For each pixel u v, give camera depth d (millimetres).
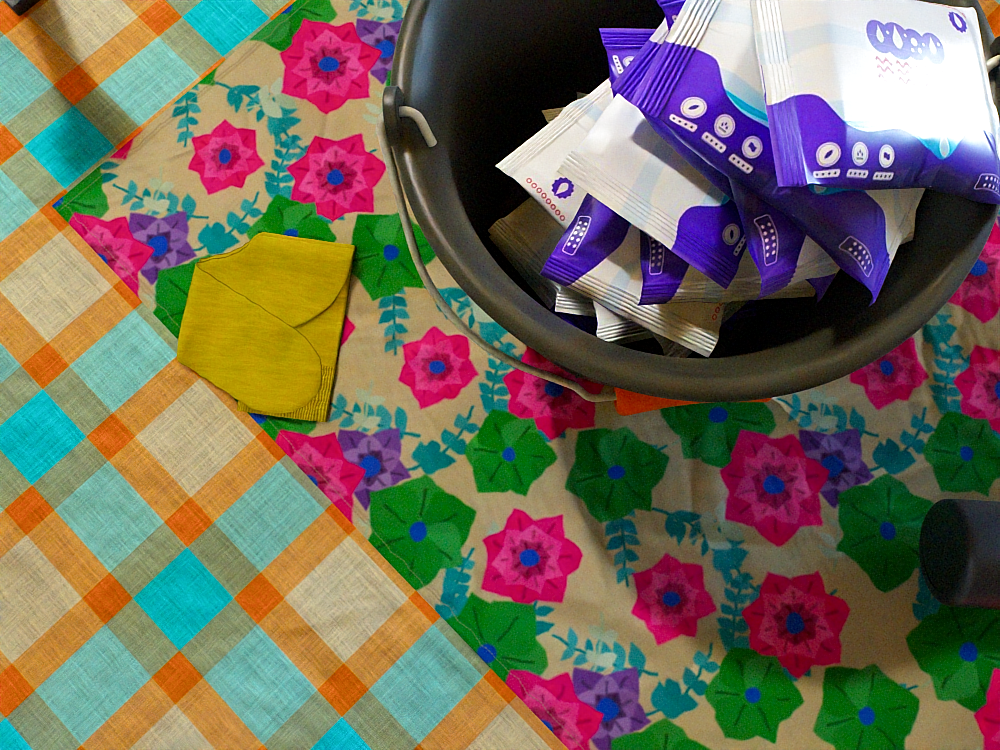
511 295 441
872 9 400
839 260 418
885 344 432
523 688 623
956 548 592
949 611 637
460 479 653
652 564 641
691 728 618
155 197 696
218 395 664
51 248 687
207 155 704
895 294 449
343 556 641
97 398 663
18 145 704
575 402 666
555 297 641
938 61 414
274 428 659
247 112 712
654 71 386
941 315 684
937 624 635
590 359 428
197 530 643
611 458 657
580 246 485
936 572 616
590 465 656
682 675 625
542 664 626
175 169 701
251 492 650
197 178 699
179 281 682
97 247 687
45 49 722
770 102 375
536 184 519
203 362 663
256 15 731
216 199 696
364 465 654
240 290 674
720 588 639
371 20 730
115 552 639
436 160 463
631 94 429
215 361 663
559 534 645
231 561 639
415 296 681
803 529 648
